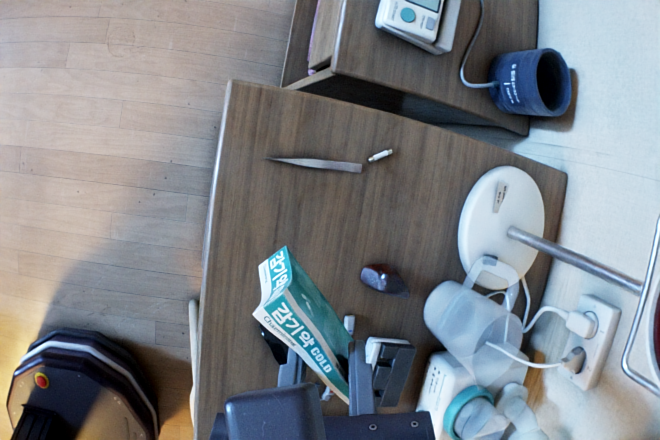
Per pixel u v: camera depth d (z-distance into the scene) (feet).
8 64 2.928
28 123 3.147
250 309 1.592
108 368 3.267
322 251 1.622
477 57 2.059
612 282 1.137
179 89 3.538
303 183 1.545
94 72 3.261
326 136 1.531
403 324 1.799
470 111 2.116
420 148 1.644
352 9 1.829
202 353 1.576
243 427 0.320
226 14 3.495
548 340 1.961
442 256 1.781
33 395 2.863
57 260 3.510
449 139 1.672
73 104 3.264
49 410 2.929
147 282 3.825
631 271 1.461
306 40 3.533
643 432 1.184
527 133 2.257
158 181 3.664
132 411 3.165
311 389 0.354
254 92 1.426
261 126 1.459
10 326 3.452
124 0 3.181
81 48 3.164
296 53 3.537
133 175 3.584
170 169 3.674
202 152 3.724
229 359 1.612
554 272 1.993
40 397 2.887
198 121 3.653
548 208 1.921
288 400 0.322
